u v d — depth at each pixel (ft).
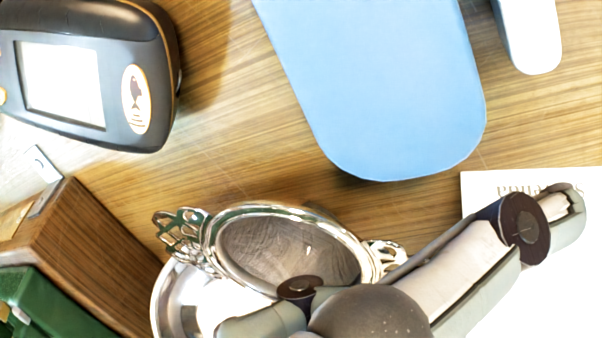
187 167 0.591
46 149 0.642
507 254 0.228
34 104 0.437
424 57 0.270
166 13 0.388
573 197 0.283
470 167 0.482
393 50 0.272
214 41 0.432
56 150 0.637
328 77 0.299
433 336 0.191
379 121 0.318
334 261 0.685
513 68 0.377
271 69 0.445
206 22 0.416
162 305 0.693
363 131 0.328
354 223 0.603
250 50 0.432
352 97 0.307
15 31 0.348
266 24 0.278
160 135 0.451
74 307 0.636
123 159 0.611
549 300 0.383
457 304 0.202
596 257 0.382
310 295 0.355
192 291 0.731
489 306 0.217
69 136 0.466
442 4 0.240
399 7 0.249
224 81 0.469
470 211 0.463
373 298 0.194
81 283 0.634
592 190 0.419
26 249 0.555
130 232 0.770
